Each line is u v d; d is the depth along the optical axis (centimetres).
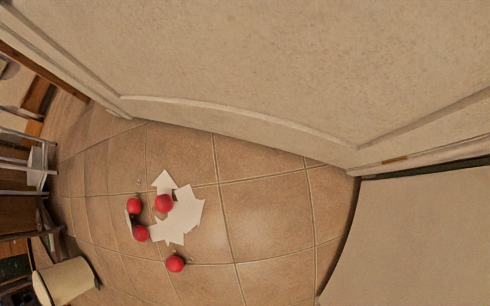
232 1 7.7
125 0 5.2
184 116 40.4
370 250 26.4
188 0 7.4
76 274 24.3
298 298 39.4
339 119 22.9
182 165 49.4
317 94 19.0
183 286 40.7
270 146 48.9
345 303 22.4
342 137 28.9
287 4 7.1
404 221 18.9
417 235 13.5
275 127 33.0
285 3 7.1
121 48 13.3
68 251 37.7
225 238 45.1
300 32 9.9
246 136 45.3
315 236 44.7
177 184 48.3
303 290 40.2
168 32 11.8
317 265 42.3
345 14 5.9
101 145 51.5
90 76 18.7
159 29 11.1
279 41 12.0
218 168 49.2
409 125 13.2
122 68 19.1
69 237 40.4
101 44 10.9
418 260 10.4
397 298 9.6
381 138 21.0
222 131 46.5
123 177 48.6
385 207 27.4
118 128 52.8
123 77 22.7
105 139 52.2
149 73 21.6
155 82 25.1
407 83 8.1
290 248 44.1
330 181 48.0
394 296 10.6
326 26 8.0
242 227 45.8
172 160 49.7
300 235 44.9
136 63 18.0
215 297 40.0
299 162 49.3
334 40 9.2
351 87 14.4
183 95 30.0
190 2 7.7
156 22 9.8
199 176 48.7
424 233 11.9
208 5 8.3
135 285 38.9
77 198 46.1
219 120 37.7
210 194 47.7
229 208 46.9
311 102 21.6
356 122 21.3
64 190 46.6
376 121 18.0
